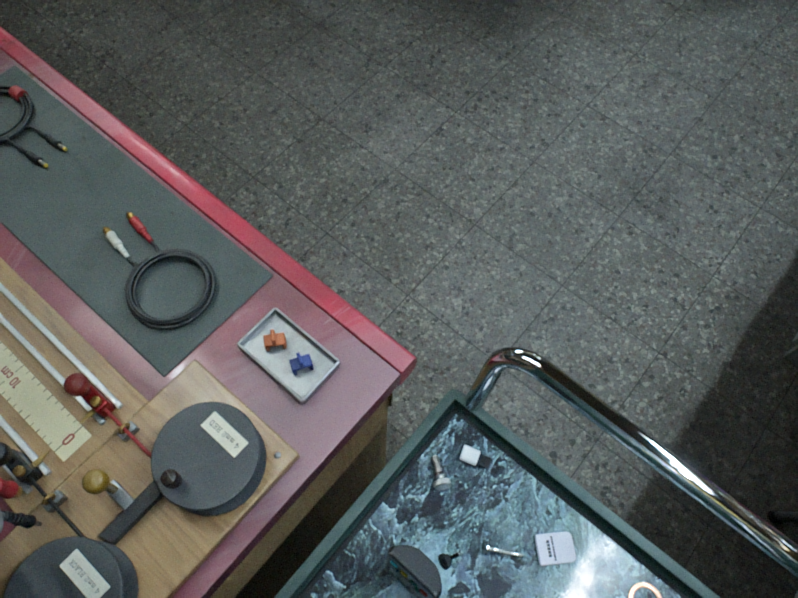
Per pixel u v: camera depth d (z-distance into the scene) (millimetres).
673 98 1988
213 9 2144
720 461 1476
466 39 2095
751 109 1972
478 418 704
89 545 533
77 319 692
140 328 685
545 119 1942
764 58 2073
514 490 678
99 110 828
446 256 1717
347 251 1720
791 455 1485
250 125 1916
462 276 1690
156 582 560
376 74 2018
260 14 2136
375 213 1777
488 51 2071
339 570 640
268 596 968
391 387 674
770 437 1503
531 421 1513
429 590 453
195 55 2045
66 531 579
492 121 1936
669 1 2192
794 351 1555
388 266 1701
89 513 586
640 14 2161
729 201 1812
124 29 2095
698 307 1657
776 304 1664
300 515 765
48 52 2043
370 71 2024
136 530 580
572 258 1719
